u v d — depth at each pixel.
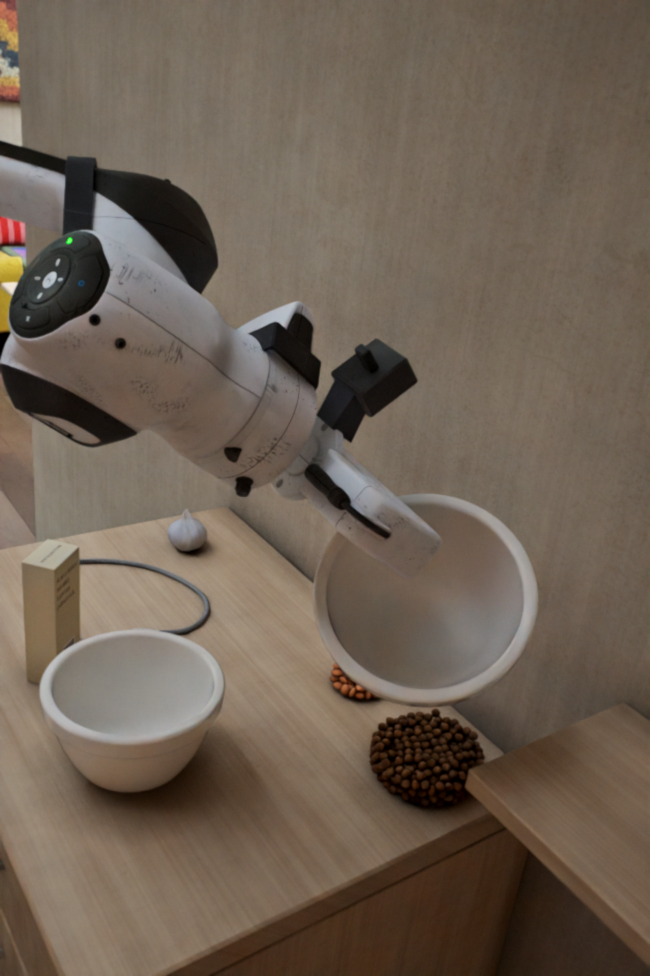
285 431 0.559
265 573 1.166
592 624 0.786
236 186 1.165
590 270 0.728
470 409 0.870
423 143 0.865
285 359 0.564
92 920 0.684
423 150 0.866
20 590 1.073
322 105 0.987
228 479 0.580
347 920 0.761
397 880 0.780
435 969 0.890
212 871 0.736
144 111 1.352
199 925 0.690
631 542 0.737
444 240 0.862
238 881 0.730
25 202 0.602
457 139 0.827
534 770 0.678
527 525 0.832
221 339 0.525
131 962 0.656
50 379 0.542
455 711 0.953
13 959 0.905
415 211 0.890
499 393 0.834
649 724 0.742
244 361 0.540
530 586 0.639
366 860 0.763
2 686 0.915
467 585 0.722
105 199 0.584
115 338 0.482
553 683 0.837
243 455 0.555
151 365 0.497
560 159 0.735
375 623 0.723
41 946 0.679
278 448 0.561
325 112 0.984
